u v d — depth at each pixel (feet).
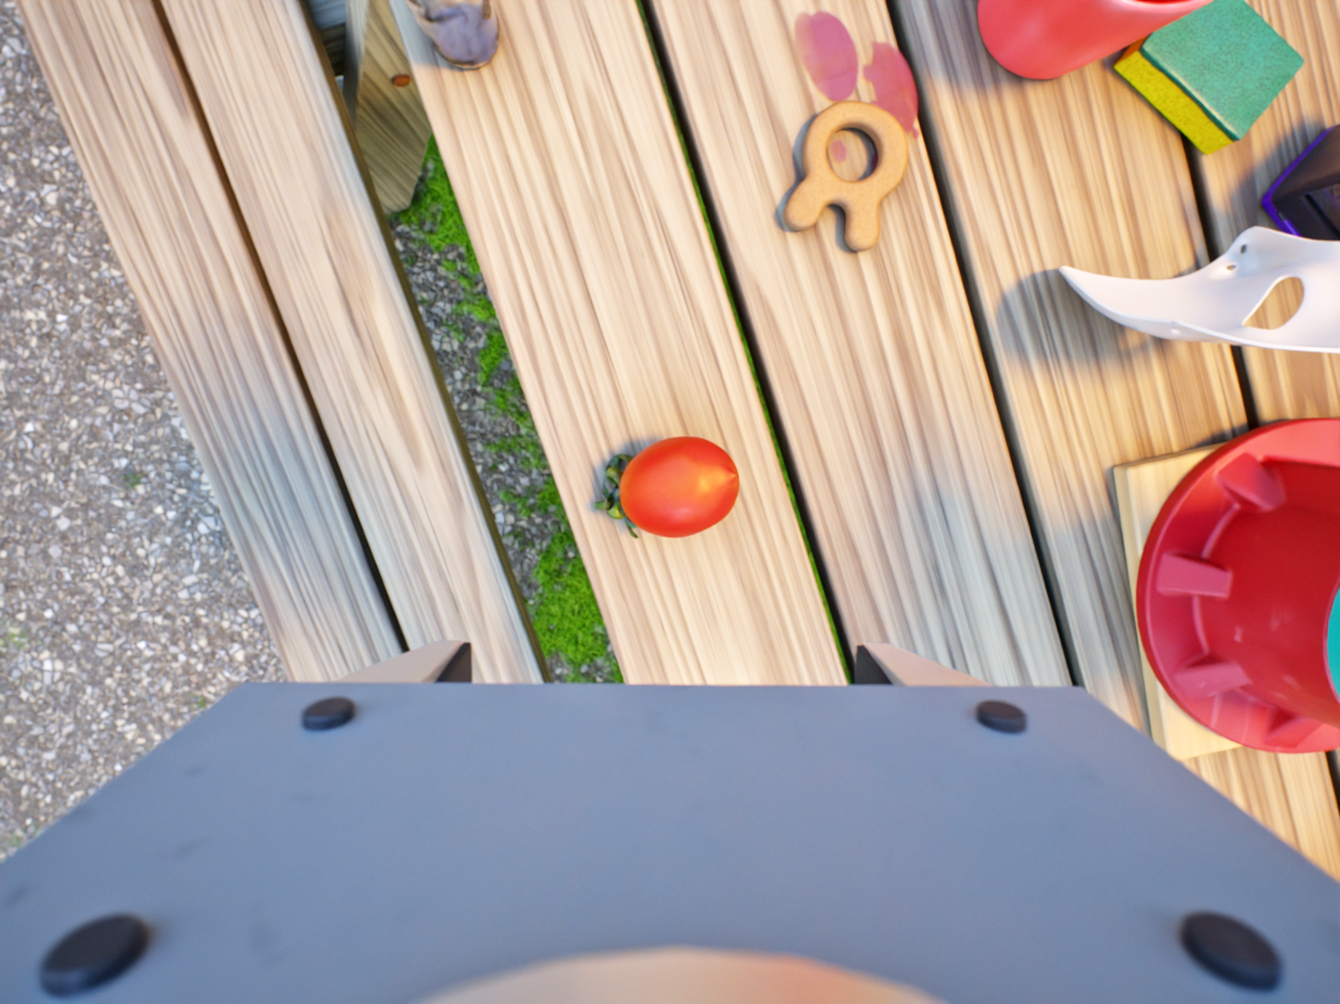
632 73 1.252
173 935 0.175
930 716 0.293
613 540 1.331
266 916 0.181
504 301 1.278
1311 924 0.184
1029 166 1.307
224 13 2.106
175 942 0.173
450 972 0.165
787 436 1.334
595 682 3.885
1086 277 1.313
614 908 0.186
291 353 2.244
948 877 0.199
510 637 2.335
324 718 0.273
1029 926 0.182
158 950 0.170
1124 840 0.217
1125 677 1.415
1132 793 0.241
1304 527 1.176
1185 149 1.352
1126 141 1.312
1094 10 1.014
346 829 0.216
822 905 0.188
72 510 3.644
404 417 2.248
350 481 2.258
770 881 0.197
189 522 3.675
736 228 1.288
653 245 1.283
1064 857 0.208
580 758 0.257
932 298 1.320
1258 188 1.334
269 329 2.199
